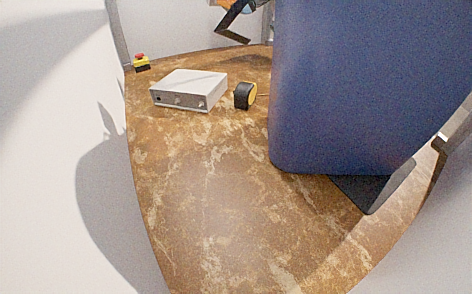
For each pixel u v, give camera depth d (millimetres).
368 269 212
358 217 281
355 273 210
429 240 150
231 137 420
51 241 67
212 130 436
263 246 251
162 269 216
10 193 50
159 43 781
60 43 141
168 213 284
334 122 228
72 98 165
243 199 310
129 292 112
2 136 53
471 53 104
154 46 779
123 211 208
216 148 394
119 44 654
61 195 98
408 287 102
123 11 580
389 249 230
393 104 193
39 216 67
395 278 137
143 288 138
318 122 231
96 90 266
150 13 649
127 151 367
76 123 163
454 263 75
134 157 368
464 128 321
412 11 100
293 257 238
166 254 234
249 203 305
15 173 59
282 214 290
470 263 57
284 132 275
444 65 132
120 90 512
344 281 203
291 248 248
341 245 247
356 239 252
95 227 126
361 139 251
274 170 356
